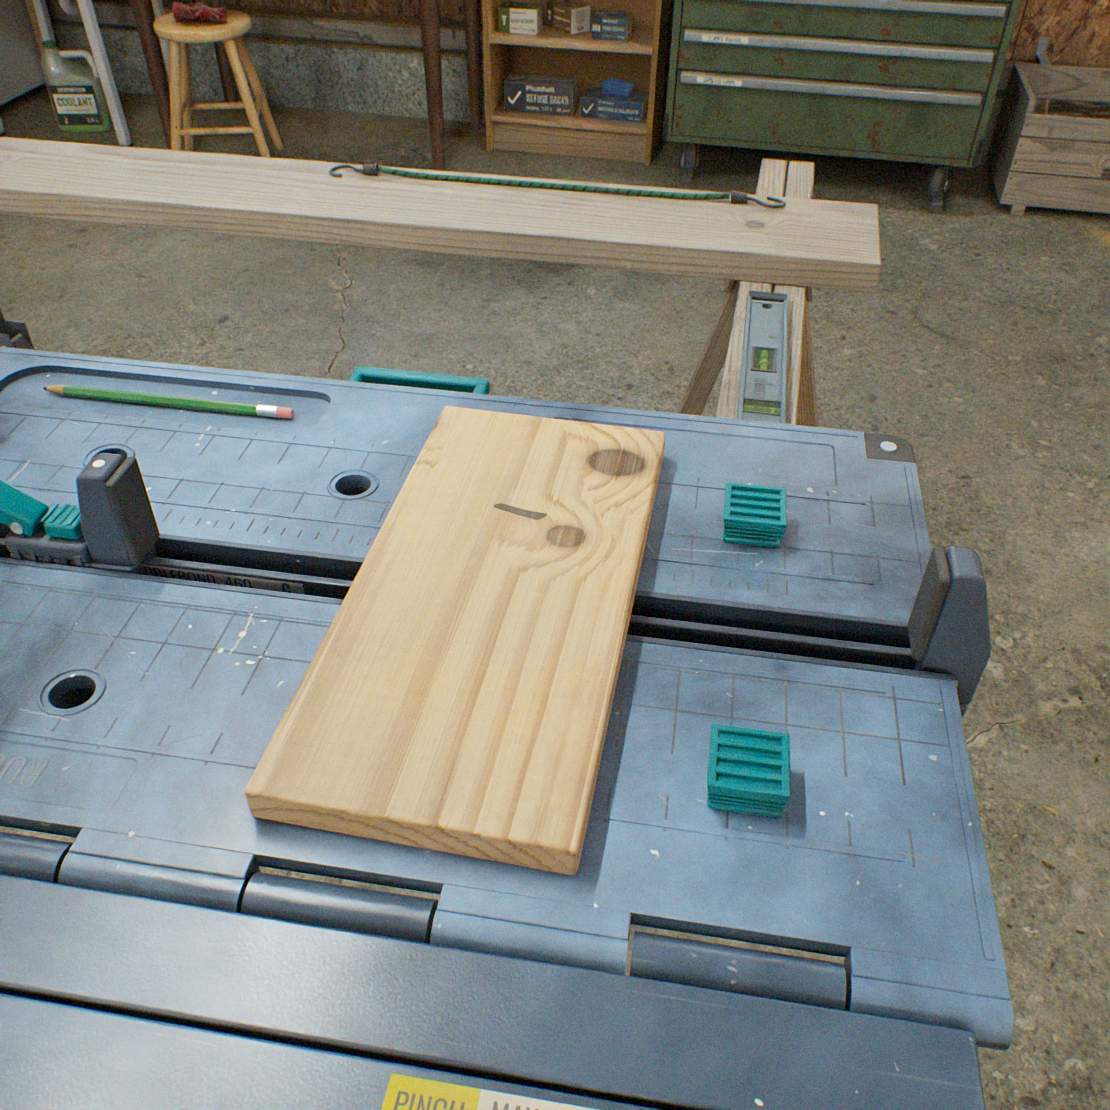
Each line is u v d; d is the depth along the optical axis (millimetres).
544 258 1279
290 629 516
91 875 413
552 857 404
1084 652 1778
